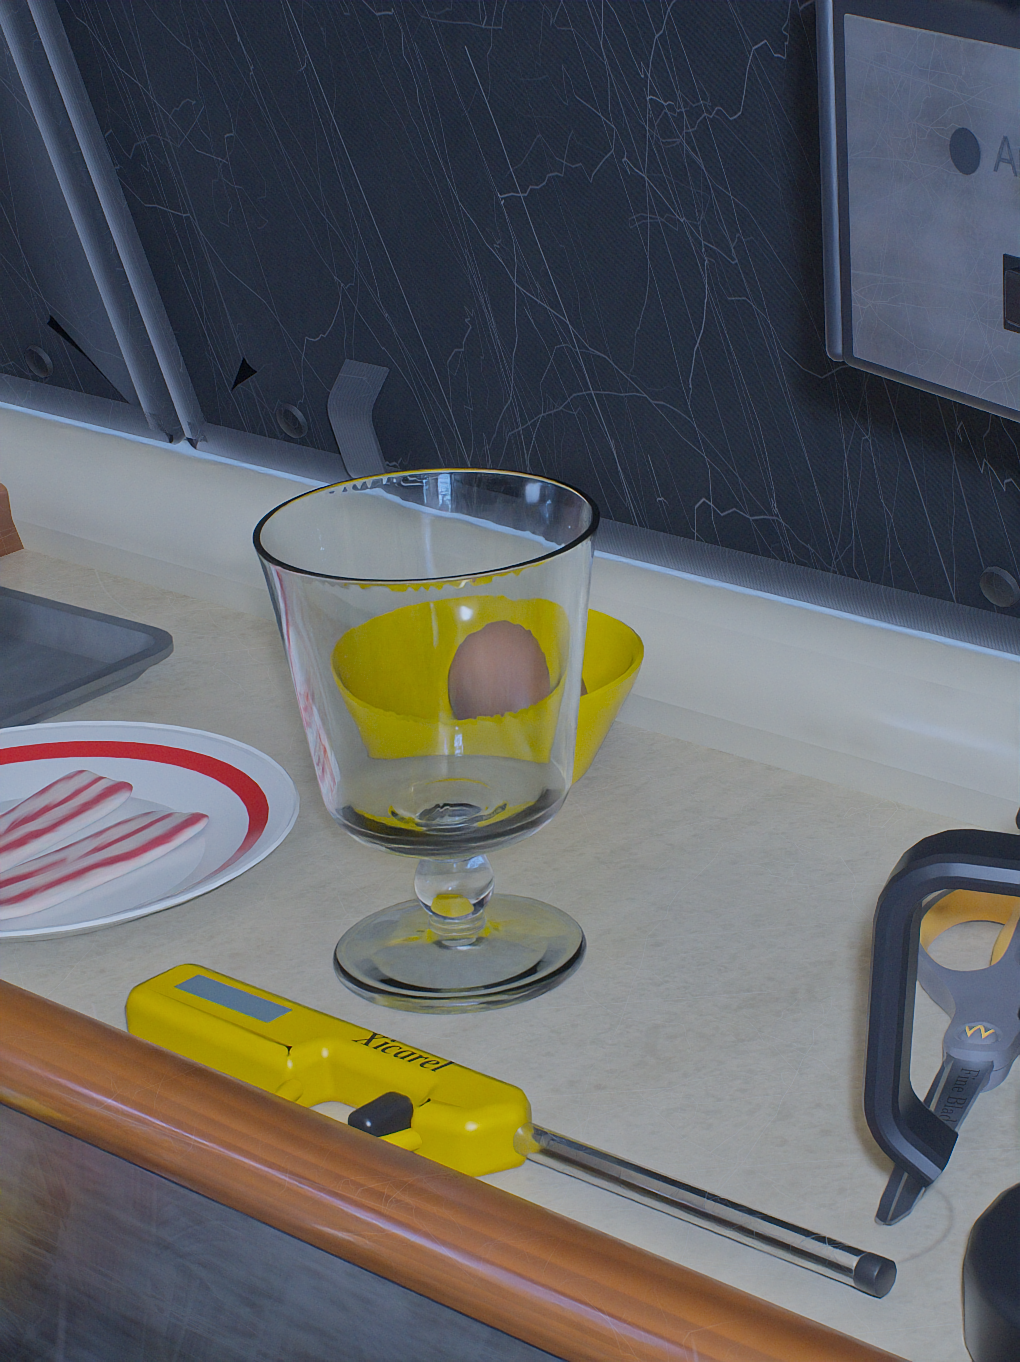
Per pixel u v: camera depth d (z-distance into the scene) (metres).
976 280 0.727
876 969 0.832
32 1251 1.037
